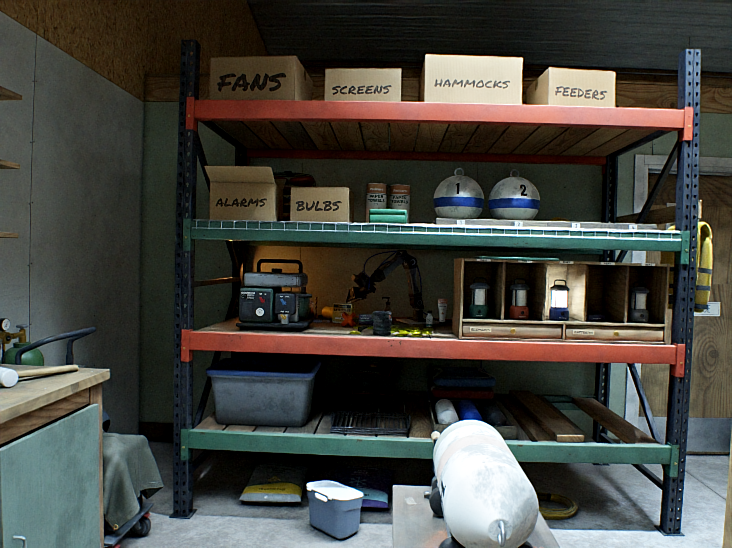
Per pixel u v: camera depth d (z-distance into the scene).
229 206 2.785
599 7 6.216
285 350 2.704
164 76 3.816
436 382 3.265
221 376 2.817
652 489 3.225
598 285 2.981
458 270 2.821
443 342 2.675
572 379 3.766
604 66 7.474
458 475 1.147
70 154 2.954
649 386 3.827
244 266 3.737
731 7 6.041
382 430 2.855
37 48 2.624
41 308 2.741
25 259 2.605
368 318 3.270
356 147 3.569
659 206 3.794
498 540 1.038
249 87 2.779
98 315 3.303
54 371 1.919
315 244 3.694
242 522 2.720
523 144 3.332
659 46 6.894
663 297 2.704
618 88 3.703
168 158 3.832
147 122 3.832
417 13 6.486
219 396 2.849
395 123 2.920
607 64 7.386
